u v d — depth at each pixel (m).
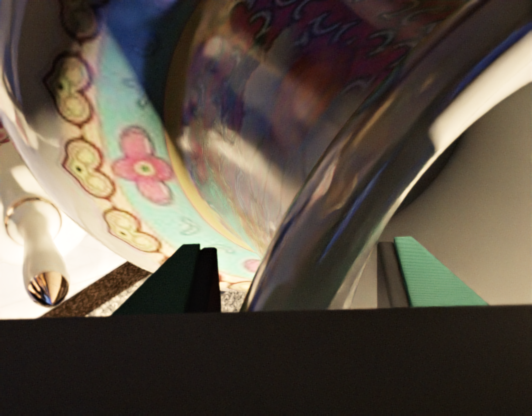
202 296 0.098
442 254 0.197
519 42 0.074
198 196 0.200
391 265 0.103
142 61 0.195
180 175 0.200
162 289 0.098
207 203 0.199
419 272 0.099
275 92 0.157
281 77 0.157
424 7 0.146
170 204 0.210
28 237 0.358
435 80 0.076
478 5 0.079
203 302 0.097
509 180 0.194
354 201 0.076
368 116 0.080
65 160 0.218
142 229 0.221
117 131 0.204
